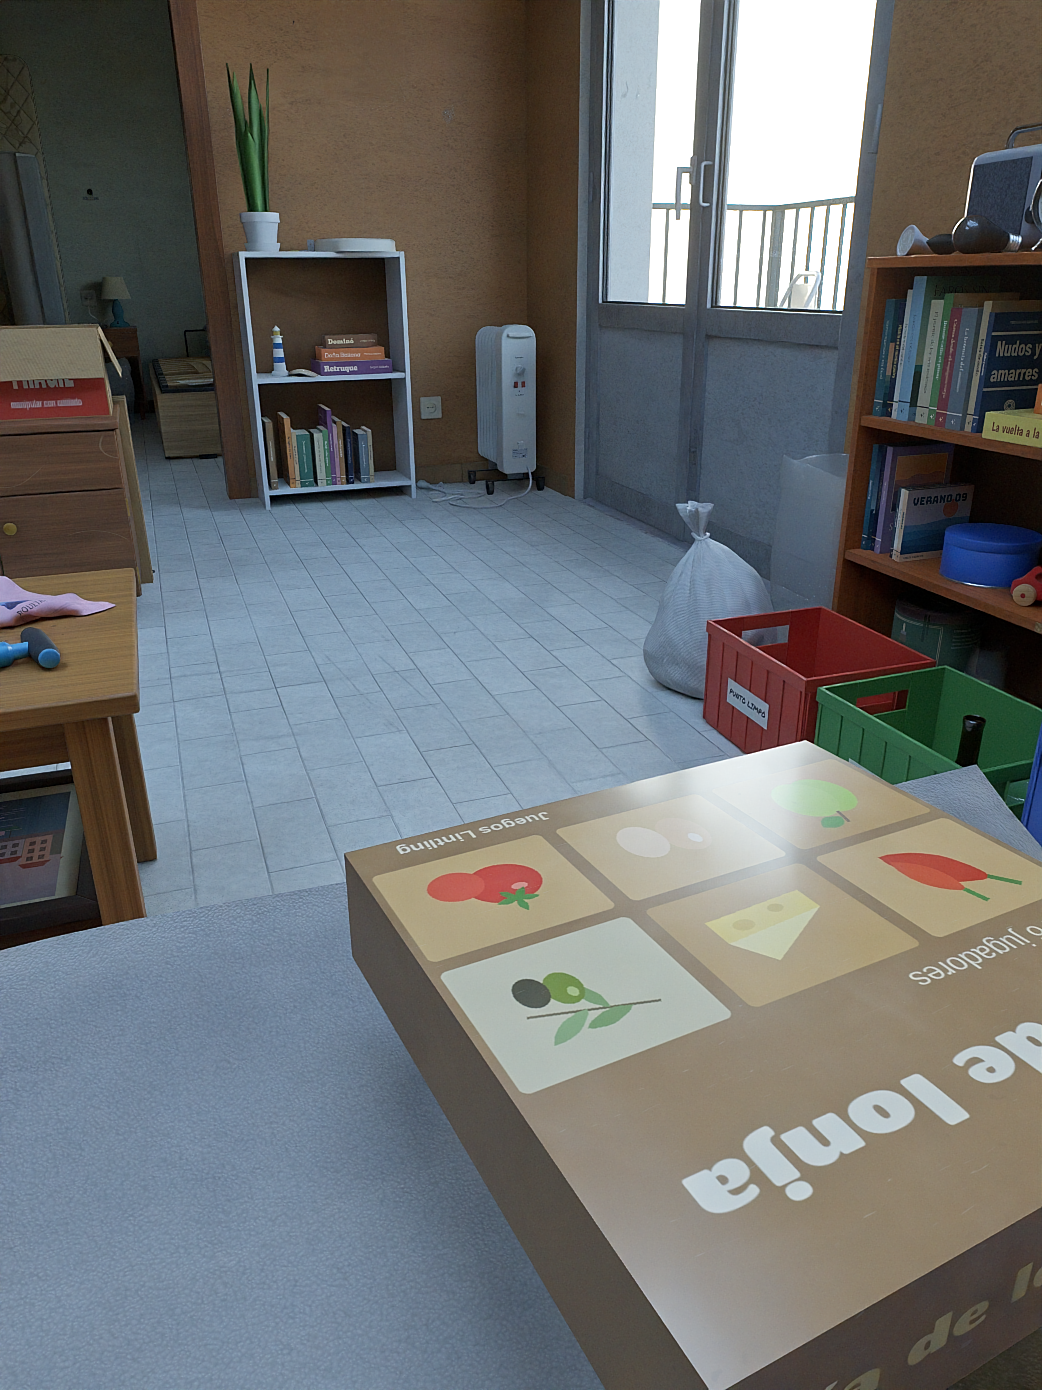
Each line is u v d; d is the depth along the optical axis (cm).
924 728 160.7
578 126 329.6
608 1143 24.3
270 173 347.1
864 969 30.7
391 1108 38.1
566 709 193.3
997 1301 23.1
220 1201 34.6
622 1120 25.0
